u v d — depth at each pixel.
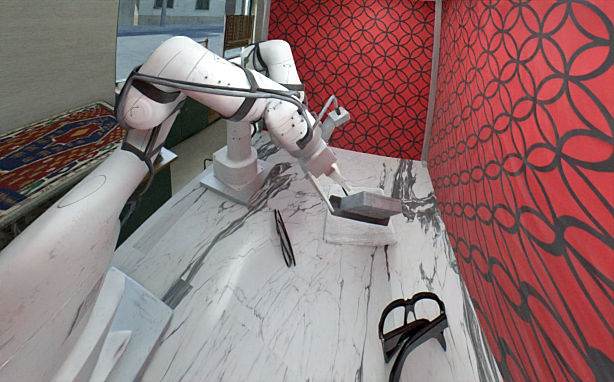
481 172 0.337
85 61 1.181
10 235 0.611
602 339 0.168
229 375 0.249
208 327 0.271
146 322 0.271
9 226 0.608
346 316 0.282
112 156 0.273
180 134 1.590
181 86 0.224
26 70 0.956
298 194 0.541
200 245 0.350
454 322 0.290
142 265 0.321
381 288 0.312
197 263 0.324
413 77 0.765
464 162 0.415
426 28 0.770
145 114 0.231
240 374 0.249
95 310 0.248
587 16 0.177
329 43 0.850
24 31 0.942
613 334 0.162
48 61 1.015
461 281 0.328
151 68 0.243
